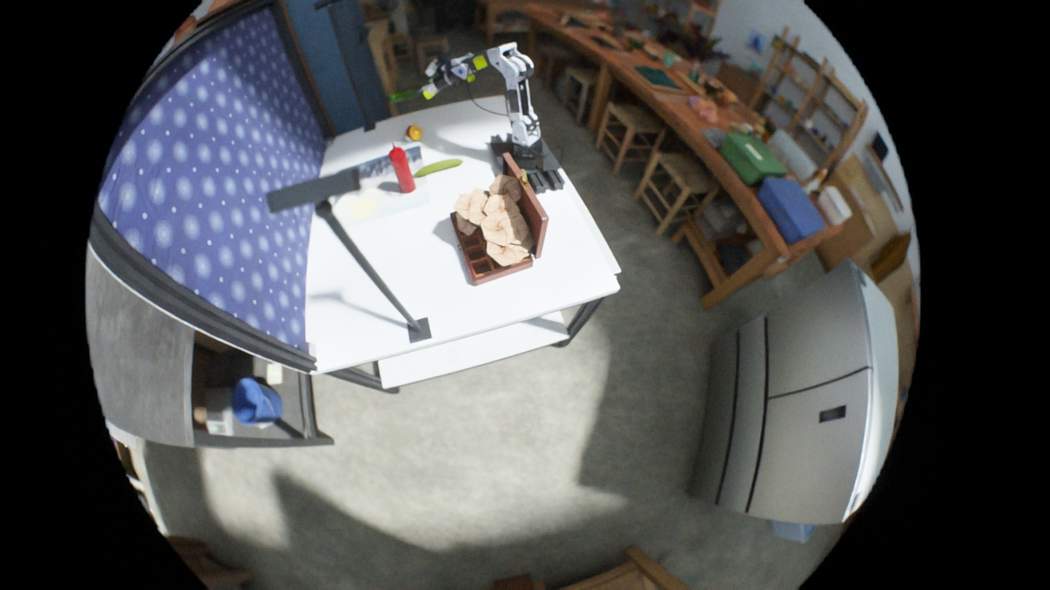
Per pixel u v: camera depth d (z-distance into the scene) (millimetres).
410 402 1293
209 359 1126
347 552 911
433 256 820
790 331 772
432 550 966
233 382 1071
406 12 3838
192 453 983
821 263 1683
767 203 850
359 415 1252
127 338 240
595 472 1142
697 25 2053
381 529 998
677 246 1689
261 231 572
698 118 1168
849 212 793
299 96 803
